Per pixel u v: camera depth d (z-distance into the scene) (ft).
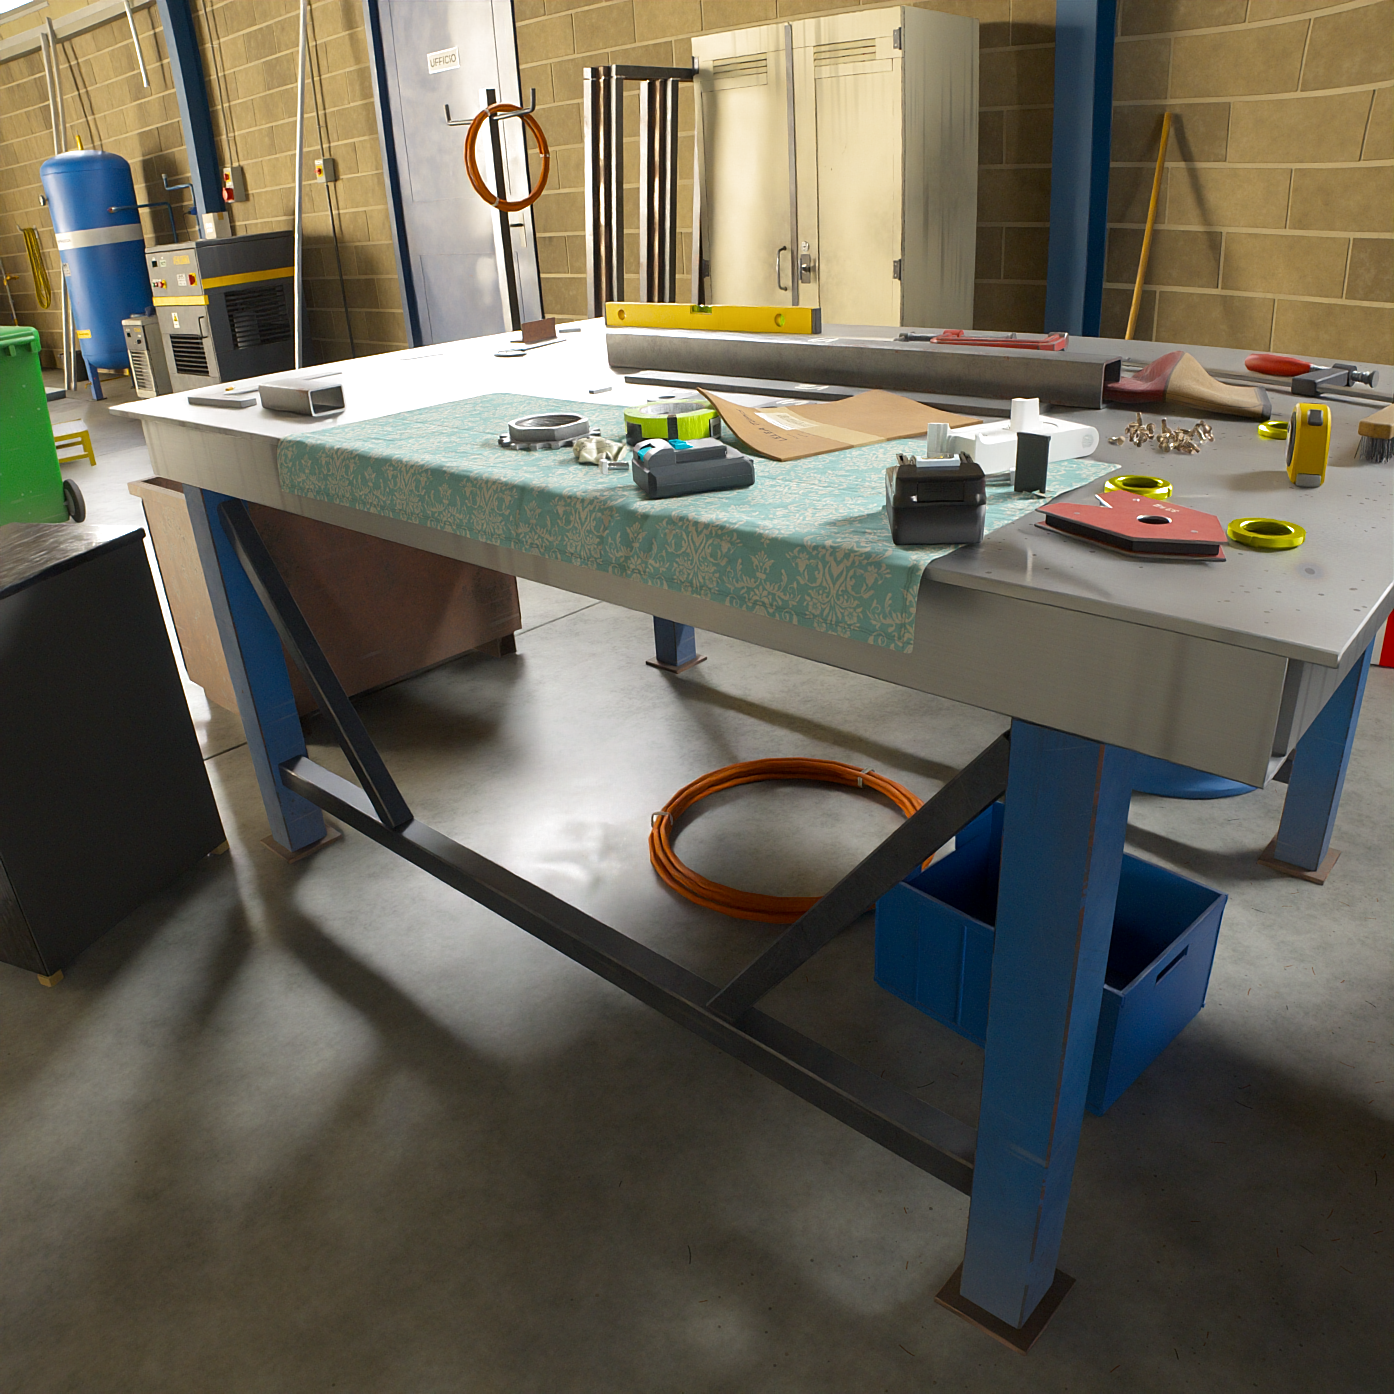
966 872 5.868
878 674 3.161
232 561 6.214
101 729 6.080
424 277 20.525
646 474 3.459
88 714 5.982
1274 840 6.523
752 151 12.495
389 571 8.789
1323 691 2.792
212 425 5.282
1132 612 2.429
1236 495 3.202
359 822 6.231
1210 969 5.153
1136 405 4.474
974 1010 5.104
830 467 3.751
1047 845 2.977
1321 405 3.258
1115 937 5.516
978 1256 3.812
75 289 25.941
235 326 22.140
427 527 4.521
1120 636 2.610
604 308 8.167
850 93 11.390
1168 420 4.187
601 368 6.197
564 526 3.621
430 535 4.528
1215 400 4.190
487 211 18.671
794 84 11.774
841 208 12.002
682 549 3.277
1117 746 2.728
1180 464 3.560
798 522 3.165
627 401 5.171
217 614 6.432
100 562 5.947
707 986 4.664
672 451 3.451
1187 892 5.103
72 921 5.998
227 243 20.855
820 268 12.468
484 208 18.695
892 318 12.065
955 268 12.579
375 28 18.816
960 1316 3.904
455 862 5.648
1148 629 2.555
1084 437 3.666
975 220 12.639
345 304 22.260
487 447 4.365
